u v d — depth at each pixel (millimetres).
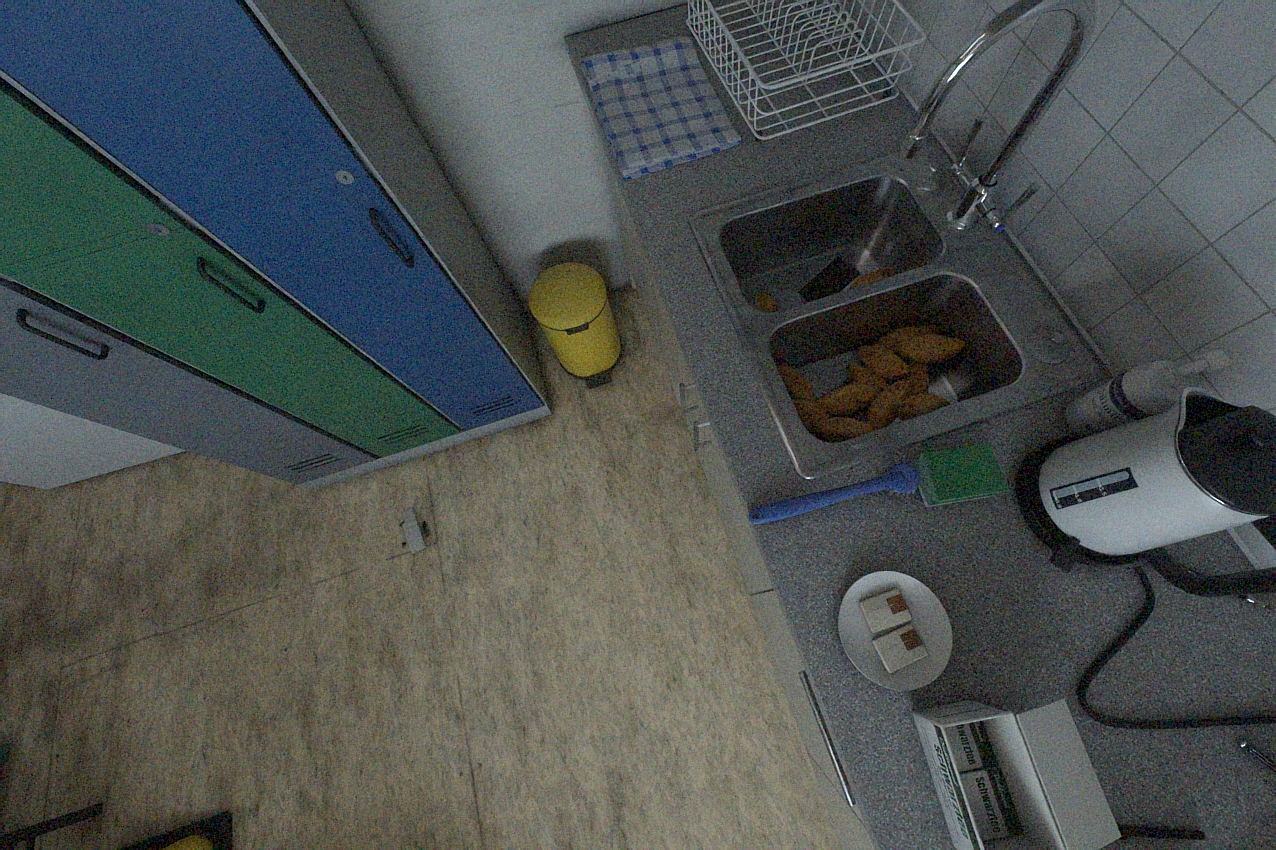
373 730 1437
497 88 1144
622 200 1328
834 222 973
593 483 1665
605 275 1850
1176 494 492
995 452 706
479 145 1252
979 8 763
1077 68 656
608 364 1761
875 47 1009
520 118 1223
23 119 594
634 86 1009
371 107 875
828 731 667
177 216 760
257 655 1527
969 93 828
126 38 559
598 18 1081
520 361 1482
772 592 962
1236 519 474
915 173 884
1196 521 497
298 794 1390
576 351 1606
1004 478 693
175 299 875
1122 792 560
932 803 566
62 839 1382
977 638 623
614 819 1330
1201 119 550
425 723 1436
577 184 1450
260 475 1740
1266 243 530
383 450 1607
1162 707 587
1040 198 765
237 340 1003
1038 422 719
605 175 1452
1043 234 779
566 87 1192
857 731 595
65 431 1508
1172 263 620
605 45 1068
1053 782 506
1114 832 504
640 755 1379
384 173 832
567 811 1342
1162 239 623
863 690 610
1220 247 569
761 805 1323
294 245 854
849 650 617
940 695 603
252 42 597
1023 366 751
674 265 852
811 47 997
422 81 1083
